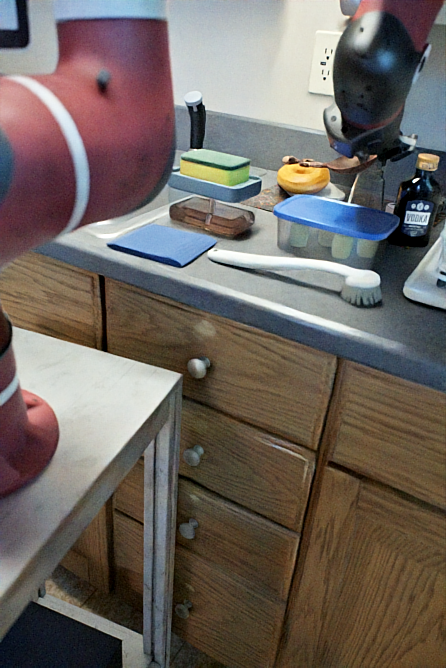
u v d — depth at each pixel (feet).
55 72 1.645
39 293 3.051
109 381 2.497
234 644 3.481
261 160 4.221
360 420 2.340
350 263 2.753
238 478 2.855
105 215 1.729
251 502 2.880
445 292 2.477
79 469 2.024
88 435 2.183
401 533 2.477
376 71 1.996
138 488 3.323
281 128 4.044
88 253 2.676
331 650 3.072
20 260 3.018
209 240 2.797
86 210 1.592
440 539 2.384
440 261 2.472
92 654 3.201
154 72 1.731
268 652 3.336
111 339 2.909
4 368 1.863
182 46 4.246
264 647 3.335
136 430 2.232
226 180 2.787
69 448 2.113
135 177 1.711
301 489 2.673
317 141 3.952
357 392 2.291
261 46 3.953
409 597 2.609
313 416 2.454
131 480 3.326
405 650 2.762
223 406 2.702
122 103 1.653
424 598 2.566
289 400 2.485
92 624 3.696
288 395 2.476
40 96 1.447
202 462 2.944
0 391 1.867
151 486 2.822
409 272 2.711
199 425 2.841
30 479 1.951
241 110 4.217
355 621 2.857
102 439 2.169
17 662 3.135
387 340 2.118
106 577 3.942
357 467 2.448
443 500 2.296
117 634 3.651
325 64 3.767
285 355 2.396
